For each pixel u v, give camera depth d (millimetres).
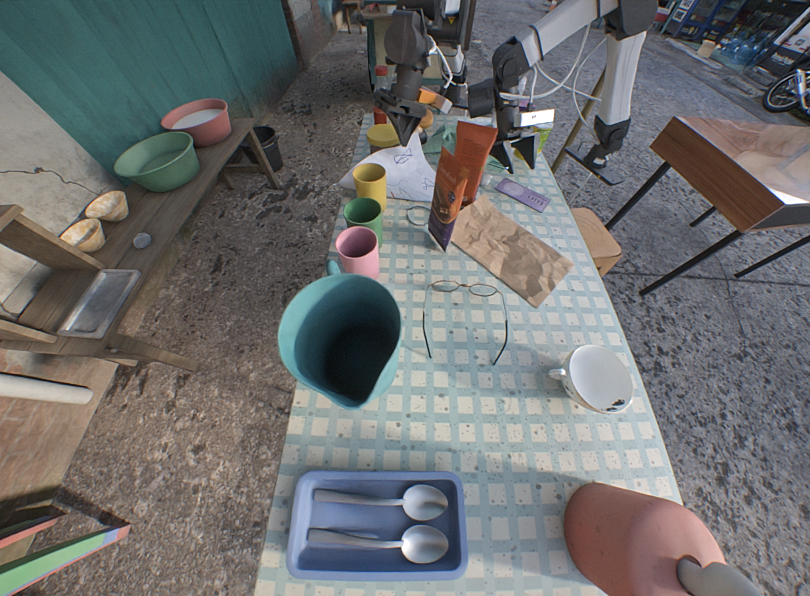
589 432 352
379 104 474
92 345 666
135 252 847
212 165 1118
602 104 564
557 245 539
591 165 682
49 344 663
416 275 493
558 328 437
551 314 452
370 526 295
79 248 785
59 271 803
